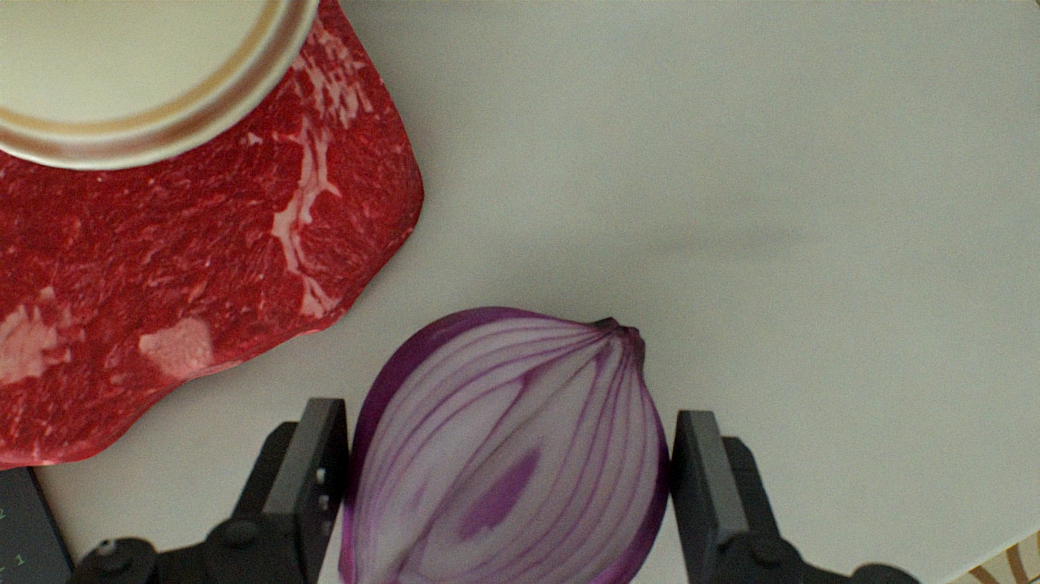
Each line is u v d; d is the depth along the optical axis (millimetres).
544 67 243
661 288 232
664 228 235
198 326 213
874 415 226
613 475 174
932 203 236
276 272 216
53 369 210
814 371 228
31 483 221
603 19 245
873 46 243
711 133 239
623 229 235
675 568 220
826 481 224
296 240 217
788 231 235
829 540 221
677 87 242
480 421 180
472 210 236
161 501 224
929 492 223
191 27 163
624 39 244
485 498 180
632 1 246
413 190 226
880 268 233
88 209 216
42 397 208
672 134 239
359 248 217
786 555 141
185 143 168
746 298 232
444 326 177
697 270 233
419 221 236
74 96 162
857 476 224
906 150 238
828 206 236
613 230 235
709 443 169
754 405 227
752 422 226
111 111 163
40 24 161
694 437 170
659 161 238
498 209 236
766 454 225
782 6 245
